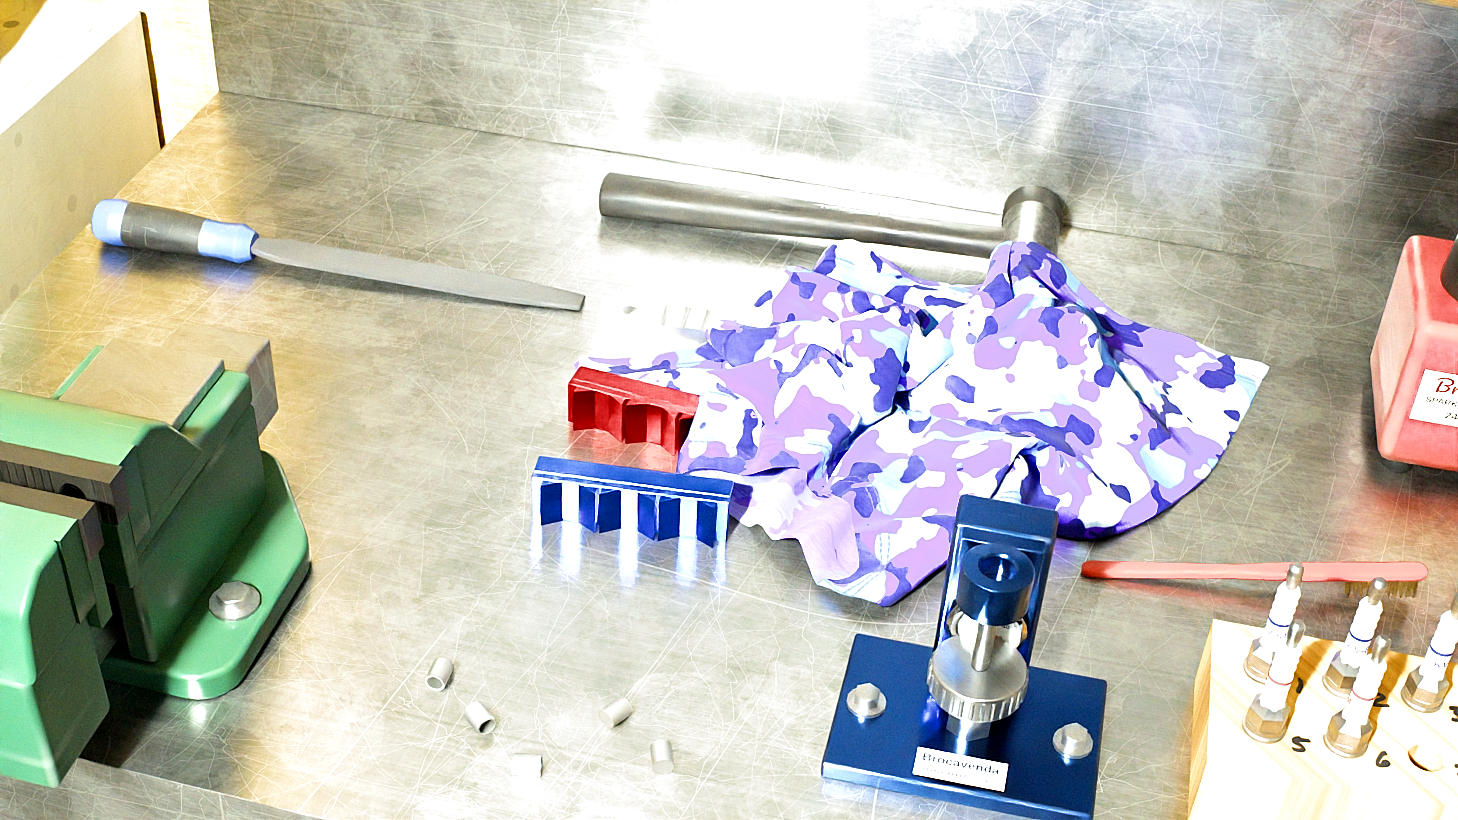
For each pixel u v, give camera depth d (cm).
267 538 86.6
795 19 112.4
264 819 76.3
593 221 114.0
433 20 118.1
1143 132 111.7
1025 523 76.9
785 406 94.1
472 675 82.4
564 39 116.8
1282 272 113.8
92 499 71.4
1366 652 77.5
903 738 79.5
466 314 105.2
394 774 77.5
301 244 108.1
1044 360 97.1
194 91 128.3
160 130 131.0
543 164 119.4
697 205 112.2
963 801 77.6
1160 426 96.6
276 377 99.4
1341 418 101.8
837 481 93.2
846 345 95.9
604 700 81.7
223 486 83.3
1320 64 106.4
